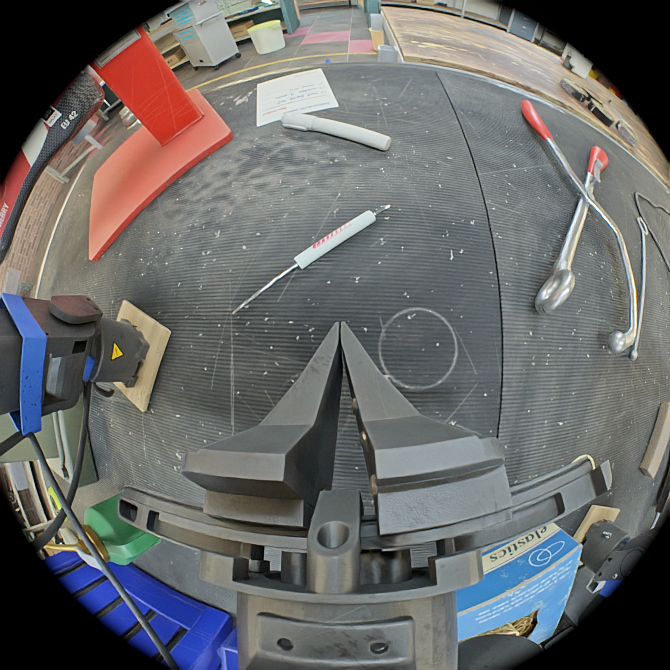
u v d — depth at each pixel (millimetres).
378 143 210
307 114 238
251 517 53
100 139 1606
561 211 197
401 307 202
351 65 253
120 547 116
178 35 848
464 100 225
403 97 232
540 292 183
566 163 180
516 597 94
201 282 222
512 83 227
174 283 225
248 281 216
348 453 193
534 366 185
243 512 54
